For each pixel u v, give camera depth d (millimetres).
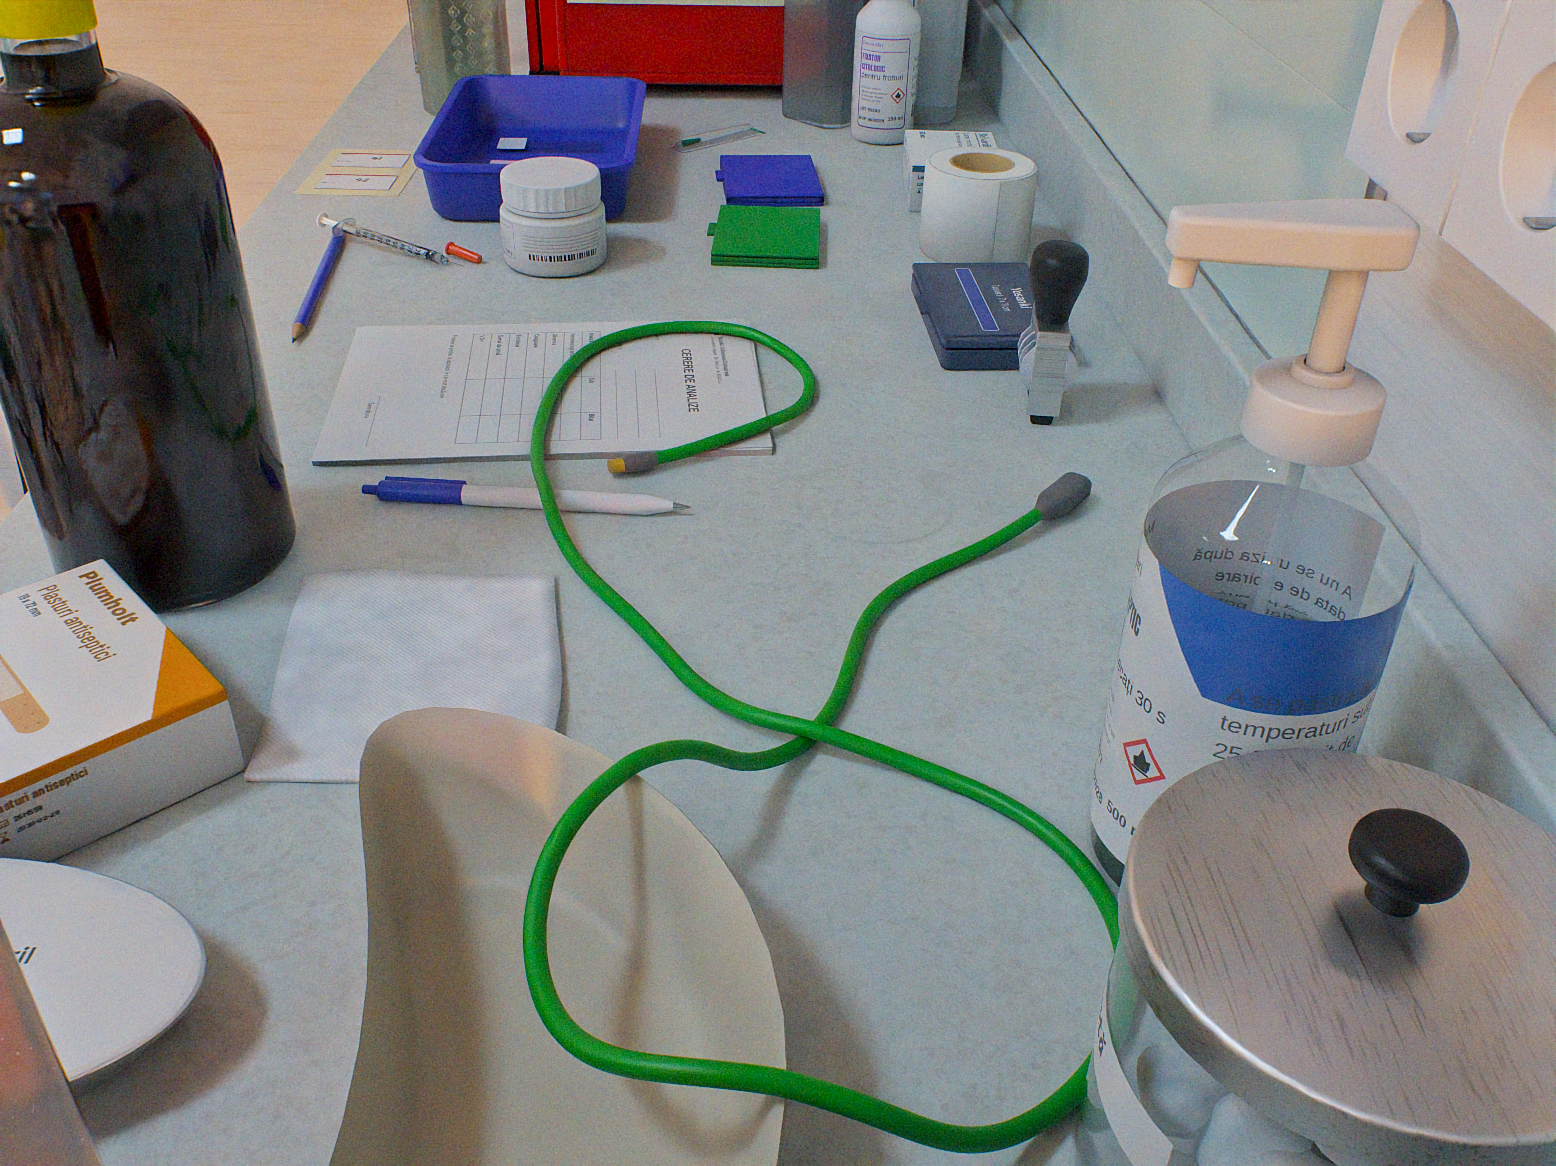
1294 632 349
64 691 439
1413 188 400
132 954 371
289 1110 358
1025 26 1100
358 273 823
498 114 1056
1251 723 367
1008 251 849
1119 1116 302
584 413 674
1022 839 446
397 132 1055
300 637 520
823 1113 361
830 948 407
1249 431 353
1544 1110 245
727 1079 310
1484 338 446
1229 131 661
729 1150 339
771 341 741
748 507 613
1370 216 322
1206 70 692
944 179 831
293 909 414
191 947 374
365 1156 315
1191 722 376
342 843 437
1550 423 411
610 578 564
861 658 524
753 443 654
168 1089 362
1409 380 495
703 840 380
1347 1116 245
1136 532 604
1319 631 349
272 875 425
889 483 633
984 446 665
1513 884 286
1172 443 673
